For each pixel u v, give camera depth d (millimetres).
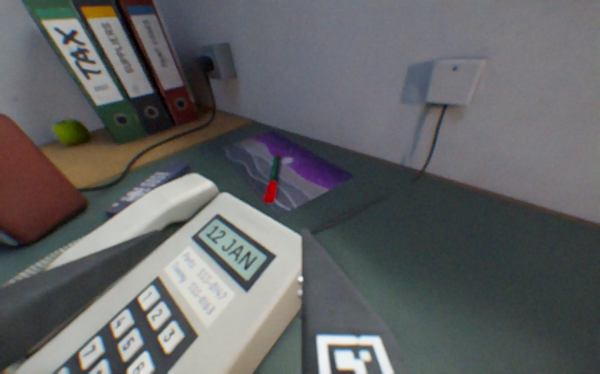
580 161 216
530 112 225
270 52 461
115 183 400
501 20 209
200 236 197
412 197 284
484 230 229
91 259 98
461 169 299
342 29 325
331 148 427
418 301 179
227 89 680
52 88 660
